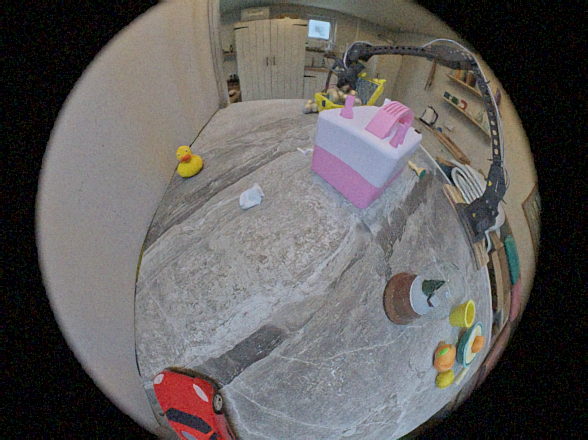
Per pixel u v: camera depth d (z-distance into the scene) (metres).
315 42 1.347
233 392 0.118
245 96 1.808
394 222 0.275
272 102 0.625
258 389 0.126
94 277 0.090
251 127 0.462
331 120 0.219
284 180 0.324
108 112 0.084
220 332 0.172
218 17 0.185
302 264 0.232
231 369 0.142
